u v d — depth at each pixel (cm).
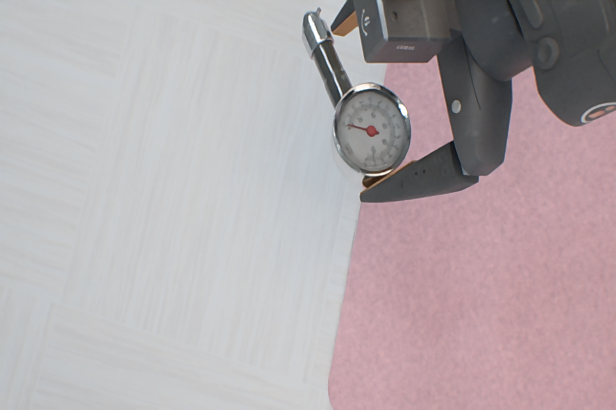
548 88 34.8
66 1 63.4
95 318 58.8
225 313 59.3
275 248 60.5
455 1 38.7
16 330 58.3
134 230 60.2
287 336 59.3
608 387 59.5
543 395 59.1
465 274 60.6
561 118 35.9
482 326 59.9
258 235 60.6
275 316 59.5
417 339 59.4
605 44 32.5
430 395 58.7
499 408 58.8
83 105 61.8
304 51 63.6
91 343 58.4
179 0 63.9
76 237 59.8
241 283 59.8
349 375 58.7
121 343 58.5
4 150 60.8
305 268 60.3
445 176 41.5
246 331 59.2
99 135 61.4
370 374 58.7
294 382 58.6
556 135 63.1
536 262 61.0
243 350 58.9
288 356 59.0
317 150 62.1
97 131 61.5
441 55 41.0
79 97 61.9
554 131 63.1
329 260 60.5
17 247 59.5
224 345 58.9
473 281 60.5
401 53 36.4
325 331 59.5
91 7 63.4
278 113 62.5
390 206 61.3
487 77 39.5
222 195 61.0
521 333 59.9
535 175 62.4
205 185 61.1
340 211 61.3
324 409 58.4
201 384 58.3
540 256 61.1
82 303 58.9
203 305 59.4
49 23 63.0
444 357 59.3
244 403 58.2
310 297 59.9
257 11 64.1
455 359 59.3
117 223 60.2
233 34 63.6
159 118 61.9
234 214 60.8
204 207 60.8
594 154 62.9
